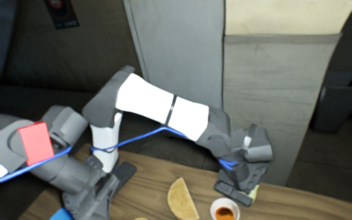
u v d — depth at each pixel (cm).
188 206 54.8
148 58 131.0
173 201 56.9
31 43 263.7
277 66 59.6
